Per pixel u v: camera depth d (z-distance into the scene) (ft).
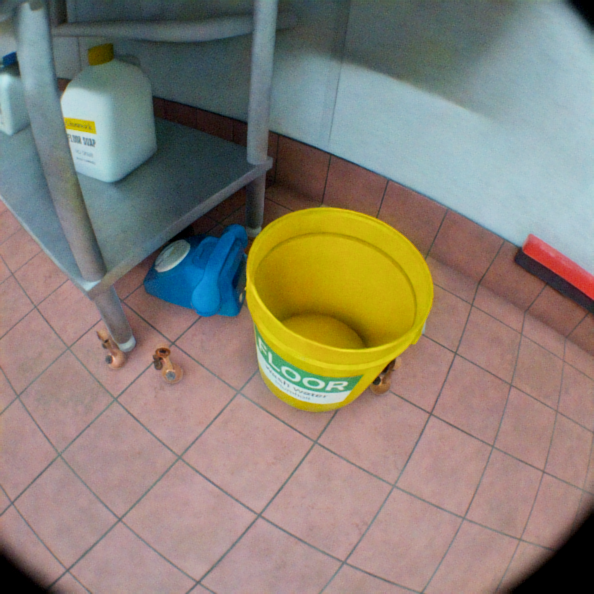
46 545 1.085
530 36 1.314
